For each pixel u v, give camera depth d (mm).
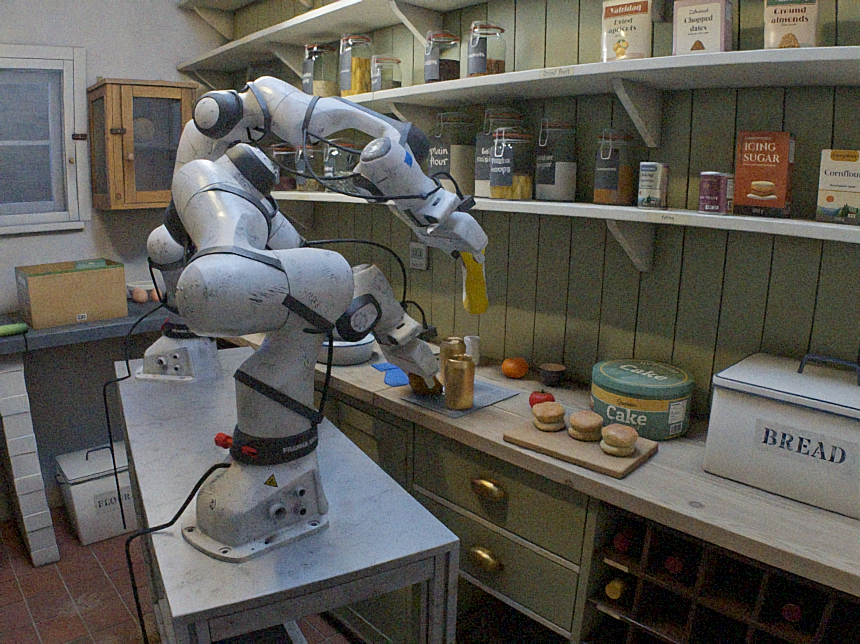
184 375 1487
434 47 1588
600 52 1395
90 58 2324
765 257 1193
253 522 801
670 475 1070
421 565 824
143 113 2515
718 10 1071
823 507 920
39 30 2160
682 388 1203
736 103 1188
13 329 1931
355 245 2197
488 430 1279
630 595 1141
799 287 1150
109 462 2349
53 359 2444
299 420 845
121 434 2705
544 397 1357
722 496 987
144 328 2220
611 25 1258
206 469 1030
